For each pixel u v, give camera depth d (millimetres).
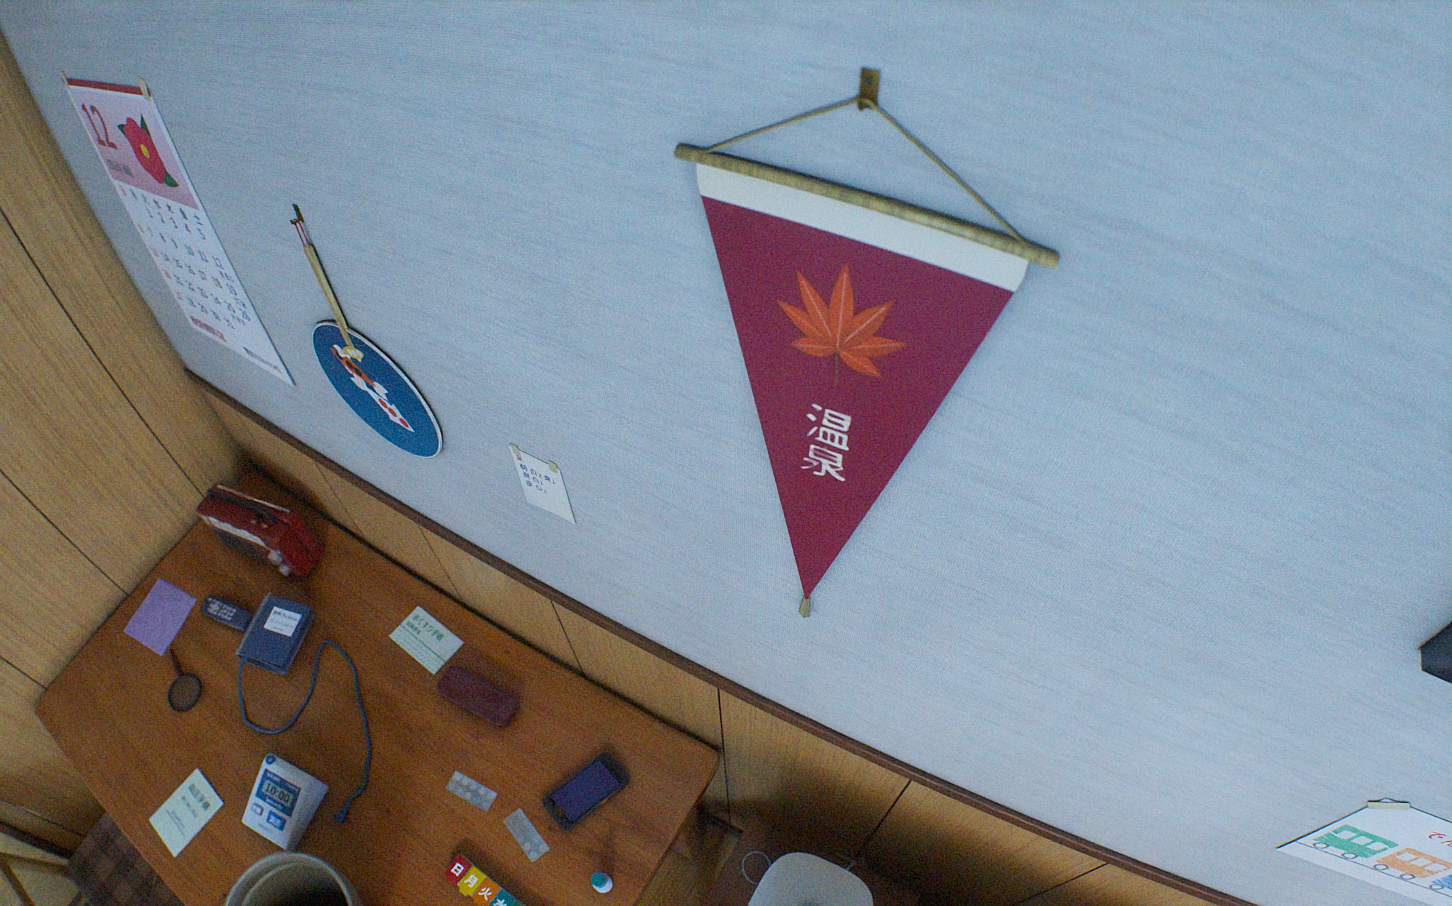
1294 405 369
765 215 459
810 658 894
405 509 1265
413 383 904
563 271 606
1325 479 387
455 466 1023
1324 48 246
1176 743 653
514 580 1249
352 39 521
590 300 616
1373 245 289
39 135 1006
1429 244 271
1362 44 235
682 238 518
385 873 1170
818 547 696
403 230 678
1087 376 434
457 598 1554
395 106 556
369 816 1235
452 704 1389
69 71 817
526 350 719
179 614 1483
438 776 1294
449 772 1301
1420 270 281
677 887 1814
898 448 550
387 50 514
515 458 901
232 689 1378
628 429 729
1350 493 383
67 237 1139
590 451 797
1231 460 417
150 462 1501
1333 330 328
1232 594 489
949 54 340
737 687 1067
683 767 1323
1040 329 428
